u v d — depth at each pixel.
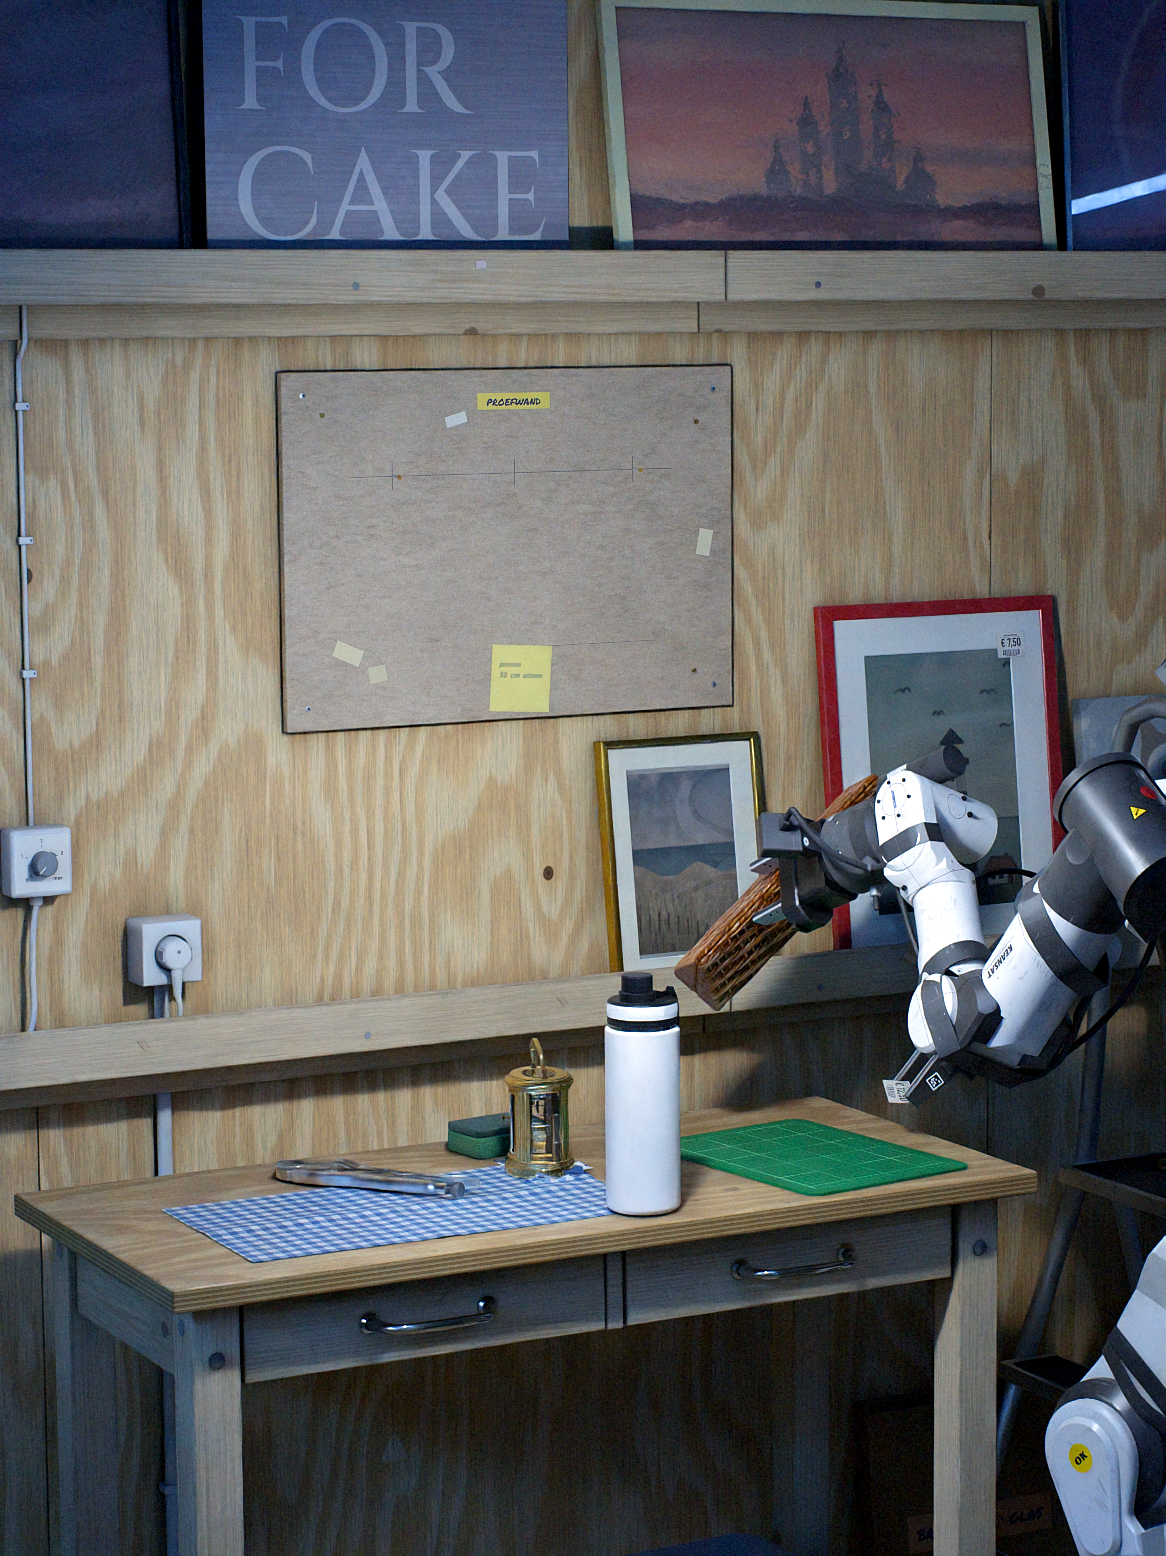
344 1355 3.580
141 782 3.957
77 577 3.899
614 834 4.209
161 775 3.967
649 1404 4.339
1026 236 4.357
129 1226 3.696
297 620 4.003
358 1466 4.167
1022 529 4.456
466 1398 4.223
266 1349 3.540
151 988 3.987
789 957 4.265
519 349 4.114
